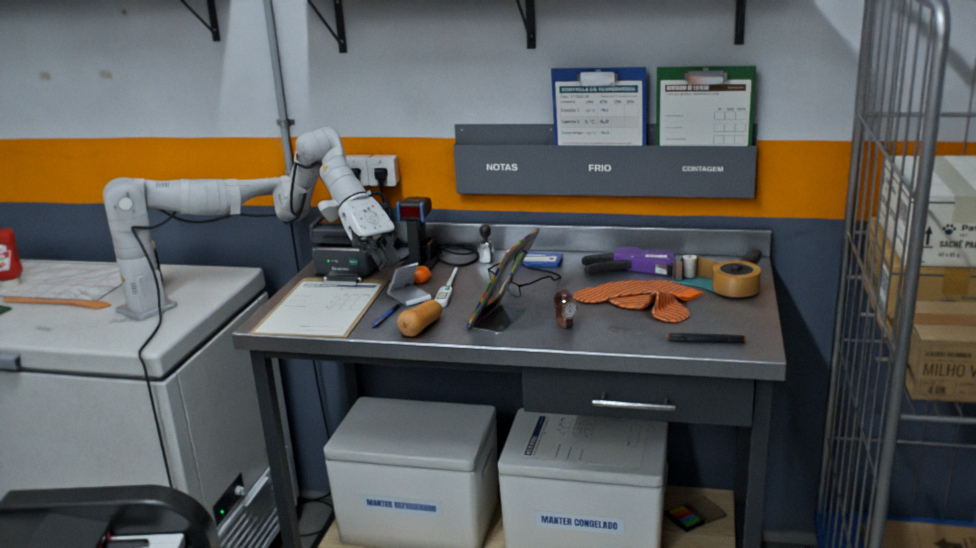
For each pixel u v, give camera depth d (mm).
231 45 2447
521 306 2114
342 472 2346
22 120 2685
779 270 2343
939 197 1783
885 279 1910
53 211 2784
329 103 2447
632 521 2205
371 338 1998
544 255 2375
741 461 2497
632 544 2232
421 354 1969
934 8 1383
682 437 2590
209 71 2490
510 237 2455
